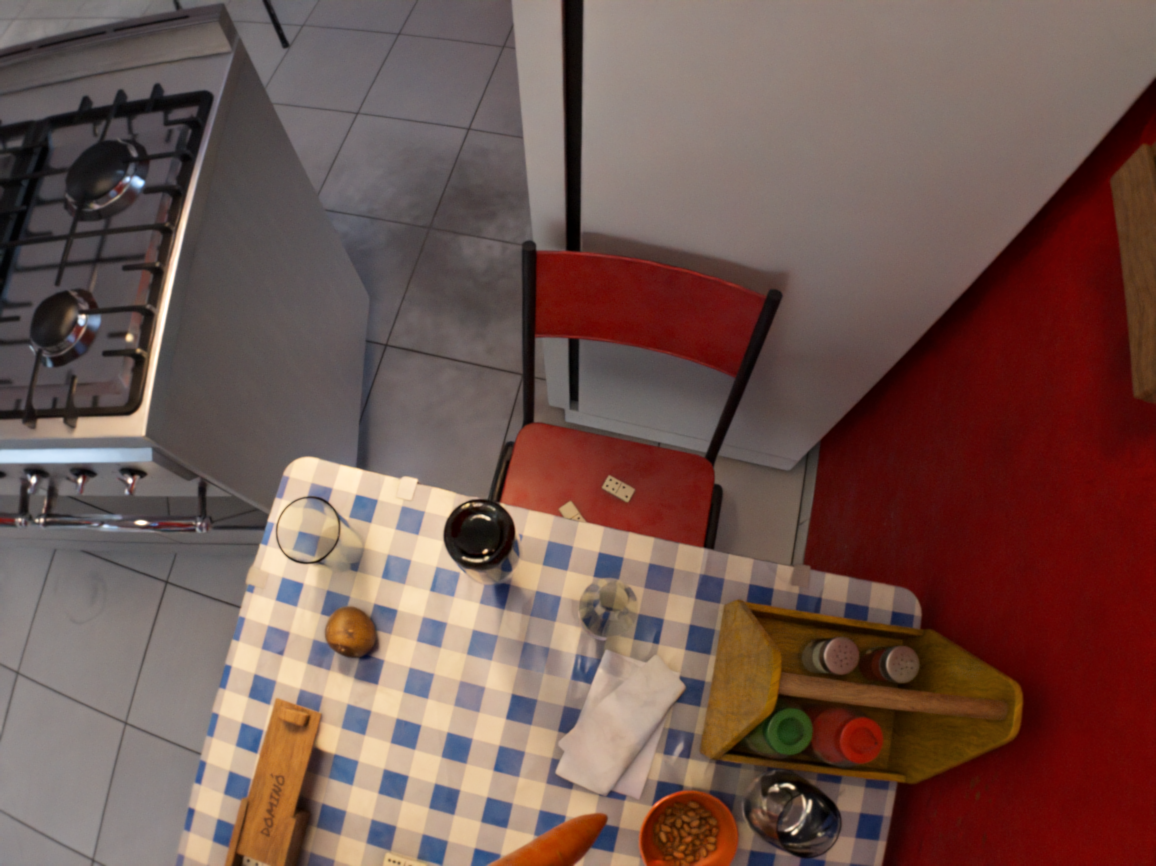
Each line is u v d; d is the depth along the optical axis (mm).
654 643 814
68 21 2181
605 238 928
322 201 1882
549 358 1336
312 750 765
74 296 775
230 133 916
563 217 905
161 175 848
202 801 738
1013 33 492
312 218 1270
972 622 737
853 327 982
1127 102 509
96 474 804
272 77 2043
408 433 1669
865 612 827
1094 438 586
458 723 781
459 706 787
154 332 758
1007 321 806
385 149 1942
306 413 1240
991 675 596
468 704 788
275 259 1099
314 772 757
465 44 2083
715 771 766
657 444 1668
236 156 940
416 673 798
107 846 1328
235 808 738
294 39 2103
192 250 826
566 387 1452
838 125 647
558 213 899
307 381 1248
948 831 649
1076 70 501
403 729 777
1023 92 542
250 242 1001
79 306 766
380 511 860
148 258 803
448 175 1911
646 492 1170
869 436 1257
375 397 1697
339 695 787
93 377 753
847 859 730
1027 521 675
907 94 587
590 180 822
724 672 740
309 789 750
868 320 955
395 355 1734
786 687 563
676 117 693
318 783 753
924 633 757
